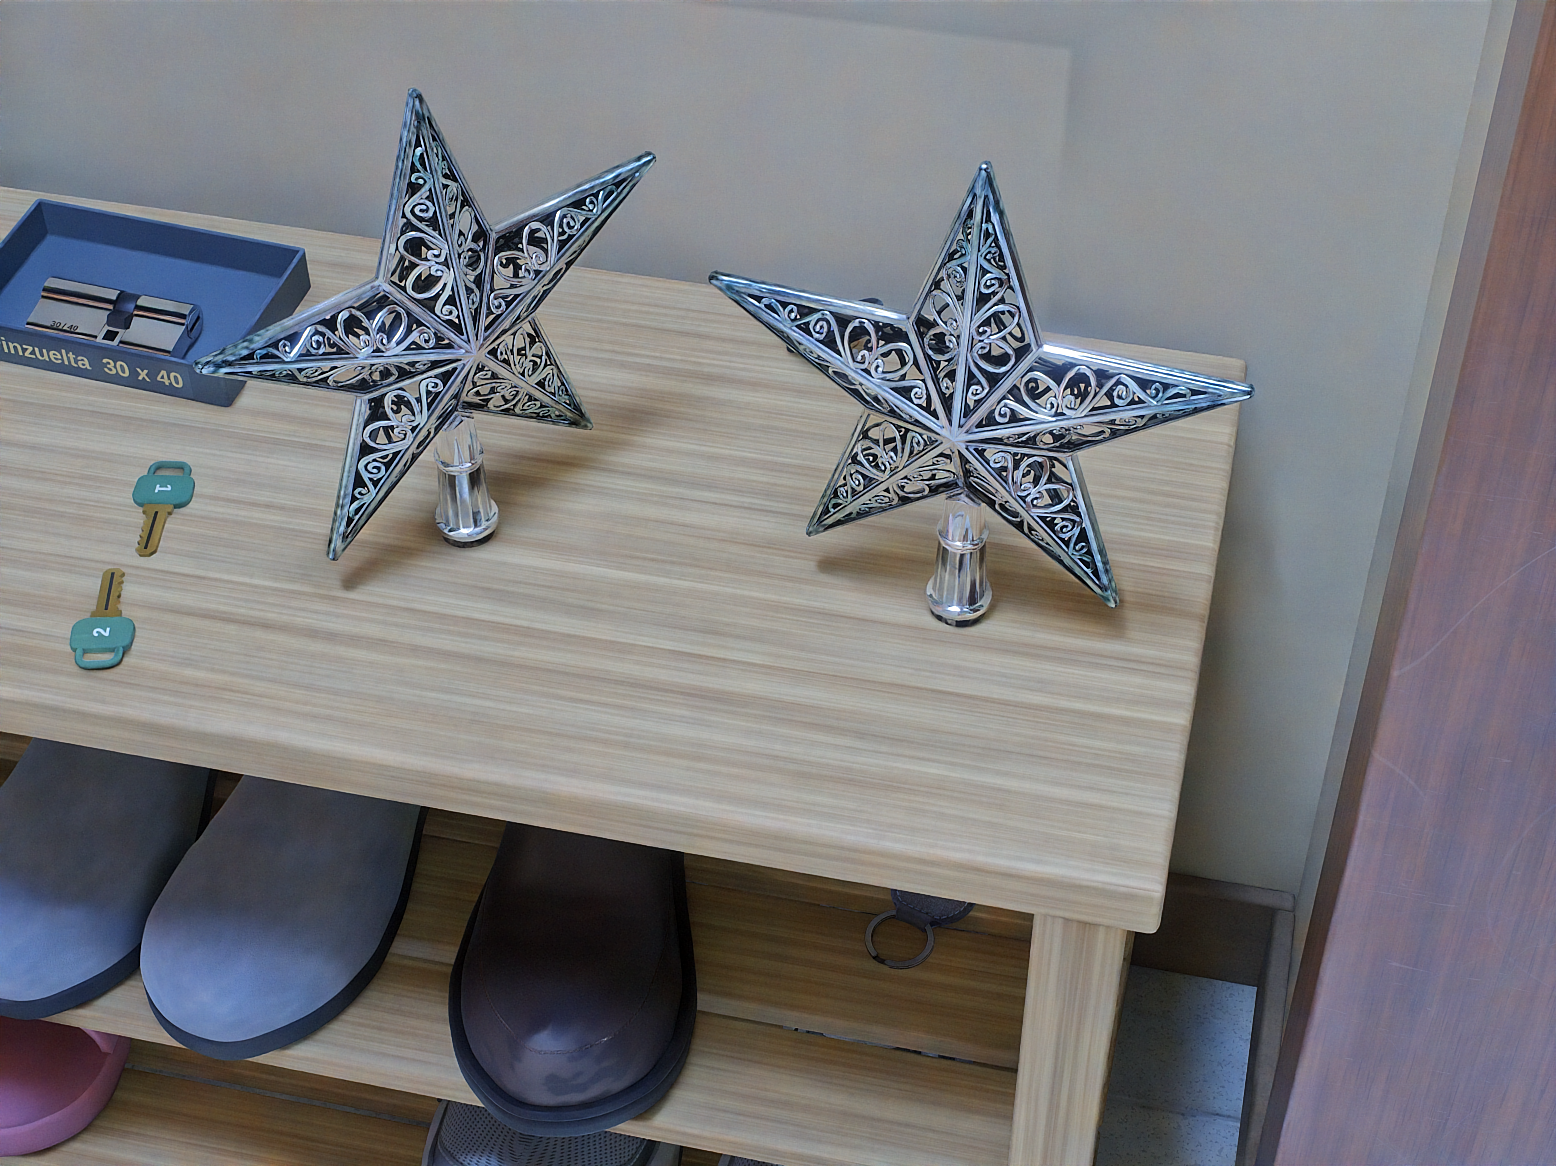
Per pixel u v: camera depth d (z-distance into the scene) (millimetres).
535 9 1110
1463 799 857
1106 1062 1027
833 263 1169
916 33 1075
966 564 994
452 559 1043
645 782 960
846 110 1110
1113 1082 1401
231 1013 1133
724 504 1064
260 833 1170
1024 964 1191
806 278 1179
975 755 968
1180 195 1101
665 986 1142
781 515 1060
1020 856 935
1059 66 1071
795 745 973
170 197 1231
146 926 1163
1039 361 940
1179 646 1007
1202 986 1445
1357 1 1019
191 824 1219
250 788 1184
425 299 992
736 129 1130
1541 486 758
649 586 1032
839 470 988
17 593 1032
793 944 1200
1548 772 839
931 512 1060
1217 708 1312
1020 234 1135
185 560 1044
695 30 1099
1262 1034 1332
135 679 998
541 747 973
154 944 1147
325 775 984
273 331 925
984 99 1090
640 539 1050
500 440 1093
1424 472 810
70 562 1044
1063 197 1116
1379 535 1187
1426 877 888
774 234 1165
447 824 1255
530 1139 1217
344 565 1041
